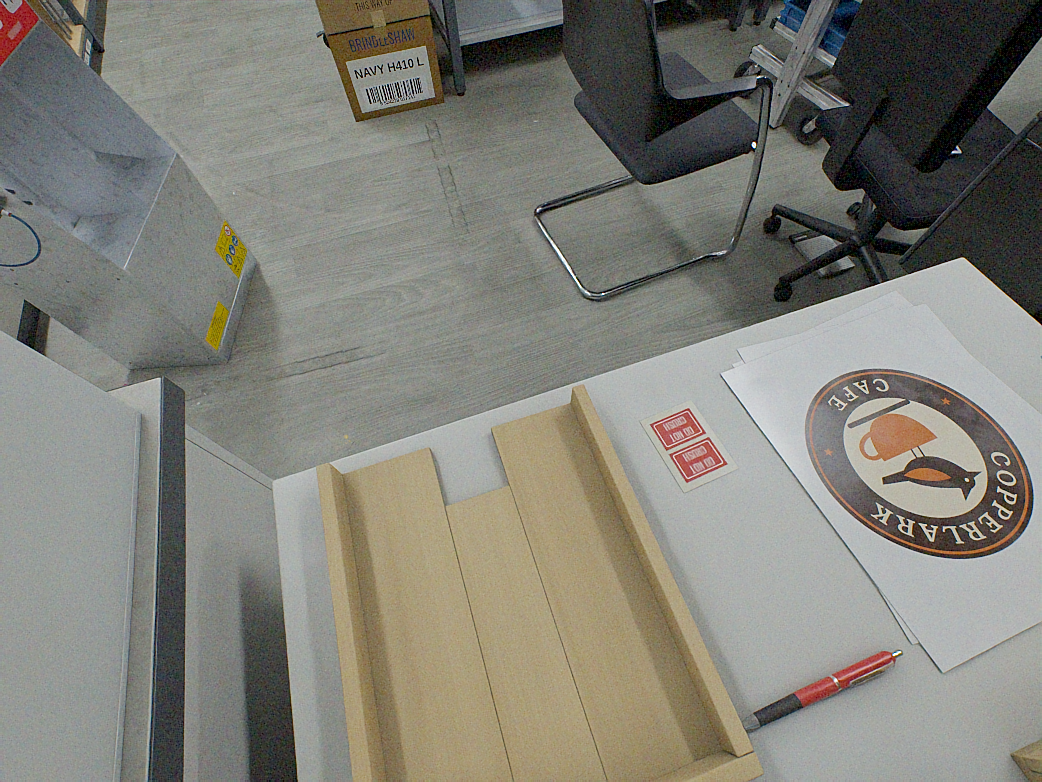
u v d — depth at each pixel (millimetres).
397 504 414
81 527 331
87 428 364
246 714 433
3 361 315
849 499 414
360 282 1691
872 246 1539
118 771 304
